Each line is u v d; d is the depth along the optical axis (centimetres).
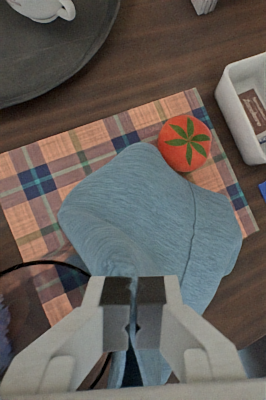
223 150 30.2
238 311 28.4
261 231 30.0
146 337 8.4
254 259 29.5
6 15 27.1
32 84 26.8
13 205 25.3
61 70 27.5
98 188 19.8
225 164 30.0
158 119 29.1
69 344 6.6
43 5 24.4
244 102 30.3
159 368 13.1
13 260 24.9
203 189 28.4
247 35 32.9
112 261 10.1
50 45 27.6
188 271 21.5
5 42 26.8
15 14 27.3
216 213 26.2
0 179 25.3
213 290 23.4
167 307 8.0
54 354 6.1
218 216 26.0
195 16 31.8
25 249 25.0
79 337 6.9
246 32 33.0
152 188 21.2
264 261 29.6
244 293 28.8
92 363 7.8
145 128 28.7
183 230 22.2
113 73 29.0
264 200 30.6
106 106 28.4
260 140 30.2
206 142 25.5
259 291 29.1
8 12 27.2
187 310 7.9
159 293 8.6
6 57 26.6
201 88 30.8
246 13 33.3
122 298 8.2
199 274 22.1
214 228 24.5
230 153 30.5
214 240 23.8
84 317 7.3
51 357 6.1
